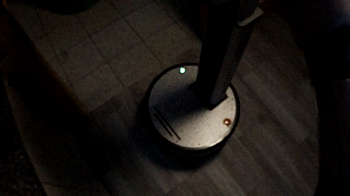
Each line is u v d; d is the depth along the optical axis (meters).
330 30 0.218
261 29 1.821
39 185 0.507
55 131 1.044
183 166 1.406
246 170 1.400
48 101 1.059
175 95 1.299
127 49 1.717
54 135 0.991
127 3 1.900
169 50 1.718
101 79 1.619
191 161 1.418
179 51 1.716
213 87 1.087
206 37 0.868
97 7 1.885
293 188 1.351
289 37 1.803
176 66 1.370
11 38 0.641
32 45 0.830
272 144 1.464
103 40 1.748
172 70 1.359
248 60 1.701
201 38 1.762
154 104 1.277
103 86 1.599
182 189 1.353
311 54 0.252
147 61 1.679
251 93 1.599
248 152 1.443
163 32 1.781
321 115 0.259
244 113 1.543
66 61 1.674
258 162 1.419
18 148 0.522
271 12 1.872
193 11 1.872
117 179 1.365
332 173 0.261
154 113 1.258
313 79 0.263
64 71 1.641
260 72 1.665
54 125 1.062
